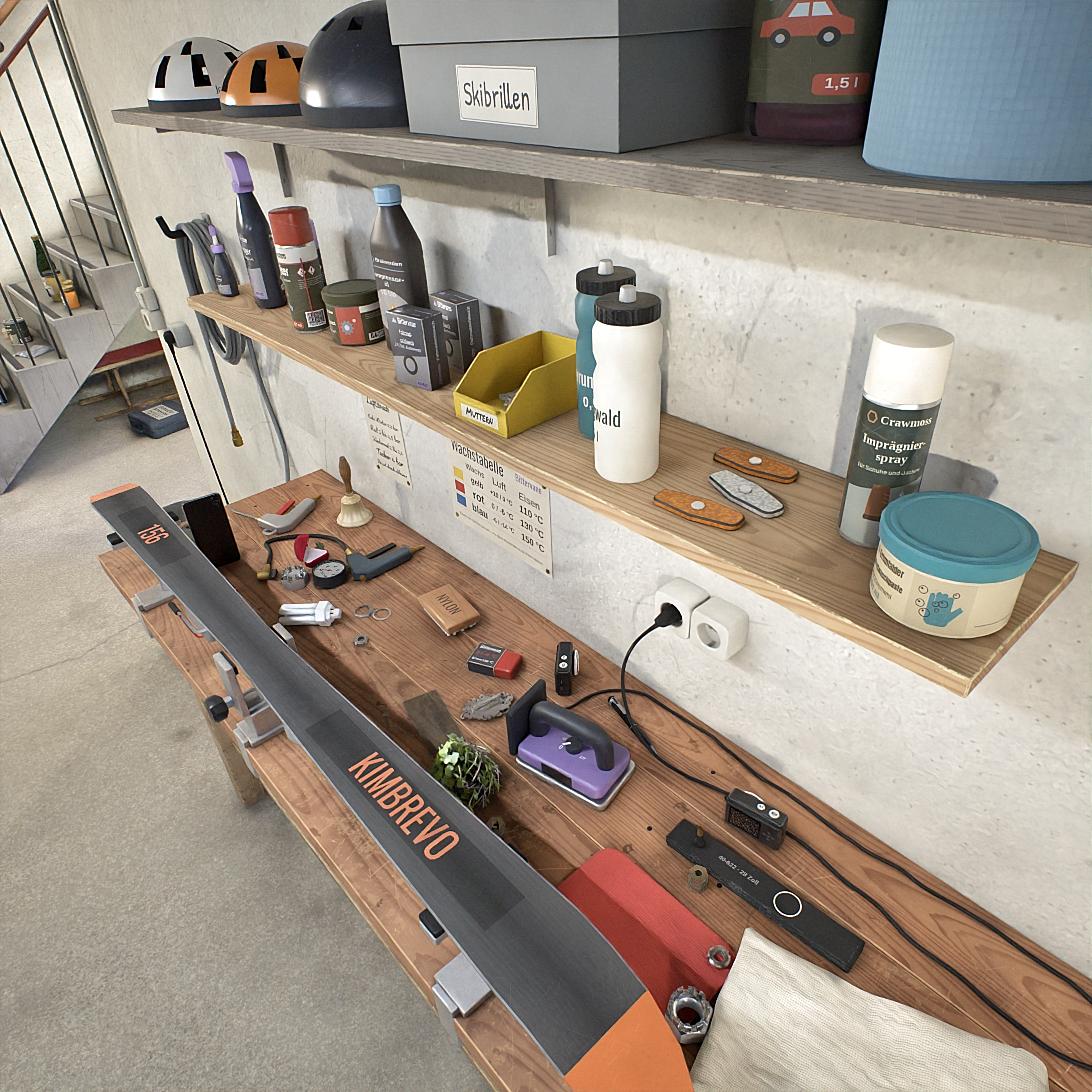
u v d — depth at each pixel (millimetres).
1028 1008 867
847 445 843
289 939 1879
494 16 669
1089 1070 814
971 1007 871
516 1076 836
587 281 862
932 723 910
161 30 1684
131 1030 1723
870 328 770
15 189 4211
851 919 961
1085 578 715
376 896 1019
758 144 635
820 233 769
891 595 650
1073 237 406
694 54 639
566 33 616
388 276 1182
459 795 1119
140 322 4877
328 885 1993
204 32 1544
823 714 1037
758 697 1121
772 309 844
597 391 831
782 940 944
